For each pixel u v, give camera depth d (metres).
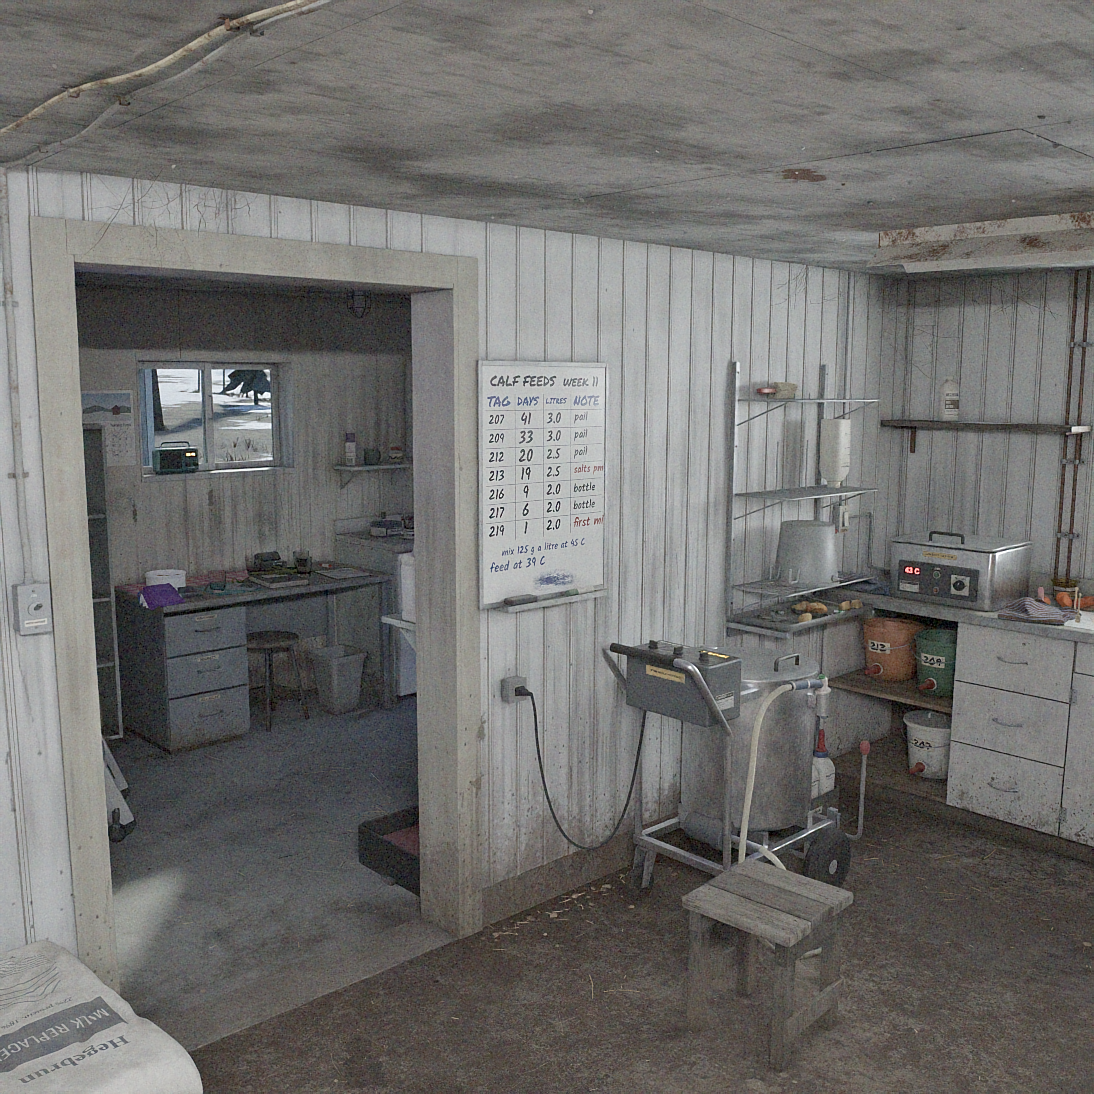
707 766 3.682
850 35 1.493
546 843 3.778
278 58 1.615
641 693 3.566
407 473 6.749
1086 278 4.435
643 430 3.882
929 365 4.978
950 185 2.609
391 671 6.148
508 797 3.635
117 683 5.304
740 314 4.182
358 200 2.892
